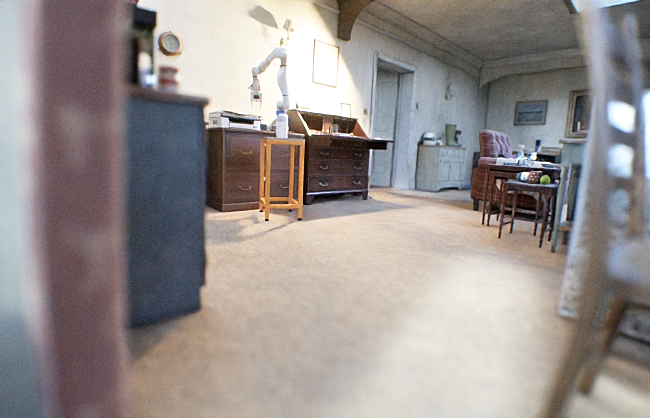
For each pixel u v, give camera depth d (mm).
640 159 676
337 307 1208
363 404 737
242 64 3252
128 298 965
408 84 5281
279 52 2511
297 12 3592
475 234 2494
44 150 356
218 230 2217
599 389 801
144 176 952
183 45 2849
